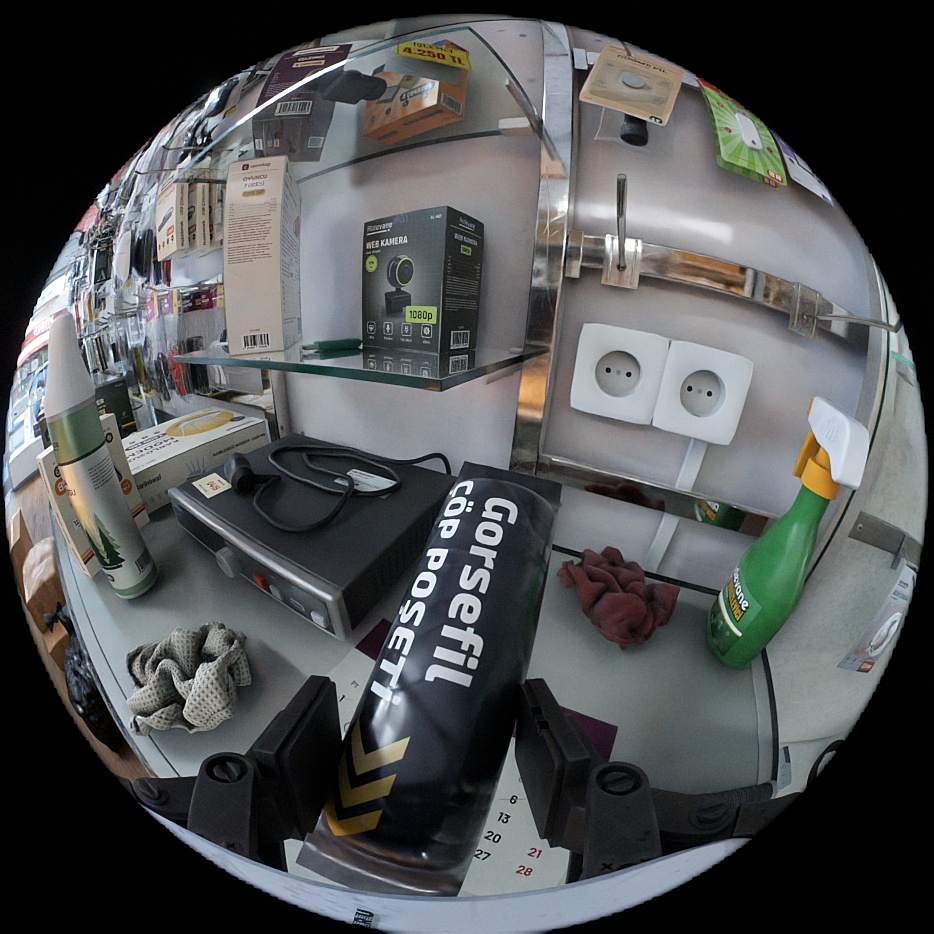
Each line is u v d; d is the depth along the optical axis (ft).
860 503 0.550
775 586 0.589
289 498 1.033
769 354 0.745
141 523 1.030
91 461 0.571
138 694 0.425
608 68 0.413
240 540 0.817
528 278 0.981
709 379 0.799
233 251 0.754
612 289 0.890
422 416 1.374
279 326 0.917
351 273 1.231
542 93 0.652
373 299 0.953
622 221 0.407
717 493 0.983
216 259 1.543
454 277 0.840
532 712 0.237
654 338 0.788
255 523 0.897
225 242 0.730
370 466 1.275
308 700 0.231
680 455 0.998
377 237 0.857
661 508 1.027
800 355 0.692
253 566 0.811
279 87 0.477
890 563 0.532
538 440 1.101
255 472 1.169
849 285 0.488
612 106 0.496
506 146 0.799
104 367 2.812
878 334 0.380
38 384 9.471
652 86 0.399
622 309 0.902
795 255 0.572
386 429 1.484
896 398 0.411
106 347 2.972
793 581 0.563
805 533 0.560
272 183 0.693
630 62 0.360
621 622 0.785
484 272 1.029
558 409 1.125
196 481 1.070
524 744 0.253
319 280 1.308
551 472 1.154
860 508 0.553
